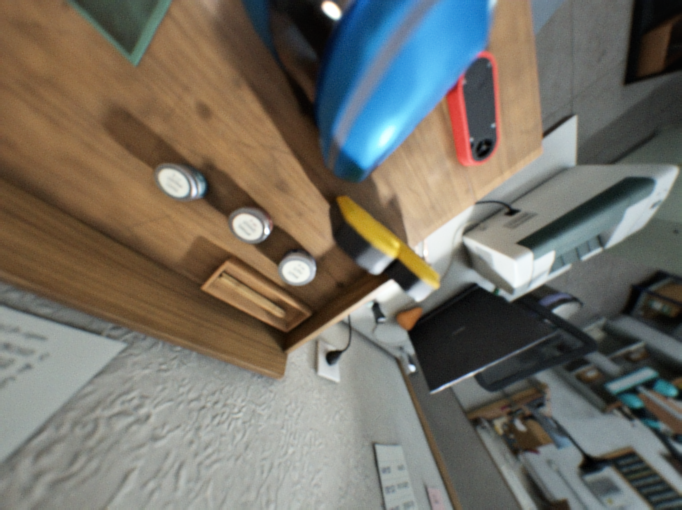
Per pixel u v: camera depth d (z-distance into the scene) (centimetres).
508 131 21.2
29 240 15.7
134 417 15.7
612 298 230.6
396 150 20.7
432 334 56.2
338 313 27.9
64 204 18.8
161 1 12.7
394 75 7.0
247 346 26.5
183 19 13.4
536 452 120.8
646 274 211.0
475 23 6.7
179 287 24.1
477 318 49.3
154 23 13.2
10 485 10.2
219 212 21.6
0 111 14.4
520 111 20.1
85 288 16.8
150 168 18.3
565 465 210.6
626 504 173.2
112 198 19.2
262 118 17.4
